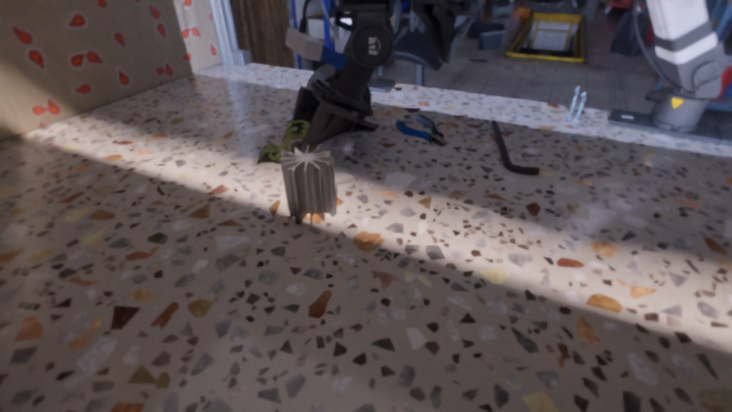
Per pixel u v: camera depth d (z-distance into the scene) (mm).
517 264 431
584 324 365
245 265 435
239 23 2319
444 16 550
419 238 470
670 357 336
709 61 611
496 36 4743
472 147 667
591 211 511
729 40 3533
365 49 510
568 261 434
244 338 356
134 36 875
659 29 615
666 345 346
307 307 385
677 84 650
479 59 4459
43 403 310
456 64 4304
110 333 363
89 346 352
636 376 322
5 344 355
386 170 606
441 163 622
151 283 414
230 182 582
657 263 430
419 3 573
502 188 559
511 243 460
